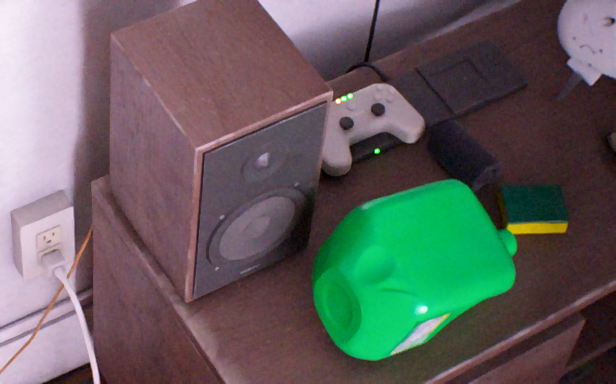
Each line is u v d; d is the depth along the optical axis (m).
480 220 1.806
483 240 1.790
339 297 1.779
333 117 2.016
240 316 1.885
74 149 2.075
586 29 1.578
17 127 1.983
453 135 1.984
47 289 2.280
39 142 2.027
